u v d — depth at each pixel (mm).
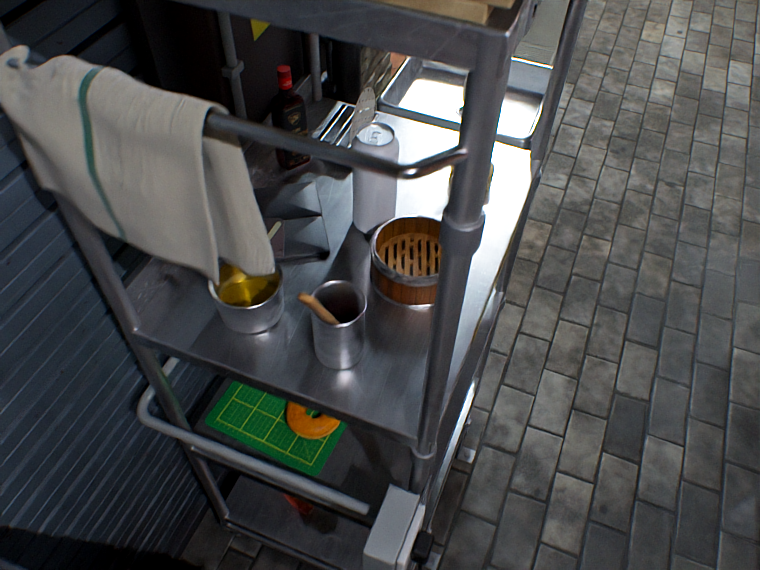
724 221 2359
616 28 3203
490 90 387
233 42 918
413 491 898
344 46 1193
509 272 1346
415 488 887
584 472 1734
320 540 1410
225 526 1482
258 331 864
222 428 1178
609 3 3363
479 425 1816
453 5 360
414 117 1185
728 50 3102
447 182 1068
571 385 1904
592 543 1618
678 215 2374
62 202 676
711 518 1666
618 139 2648
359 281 929
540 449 1773
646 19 3268
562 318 2063
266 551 1586
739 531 1646
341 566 1377
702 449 1787
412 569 1424
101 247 744
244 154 1016
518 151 1123
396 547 832
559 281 2158
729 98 2851
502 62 372
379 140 868
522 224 1234
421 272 910
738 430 1826
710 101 2830
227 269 873
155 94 449
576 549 1608
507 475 1725
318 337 792
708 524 1656
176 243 560
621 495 1697
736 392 1903
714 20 3278
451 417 1206
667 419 1842
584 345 1999
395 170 413
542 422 1826
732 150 2621
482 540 1615
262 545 1597
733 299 2127
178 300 899
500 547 1606
